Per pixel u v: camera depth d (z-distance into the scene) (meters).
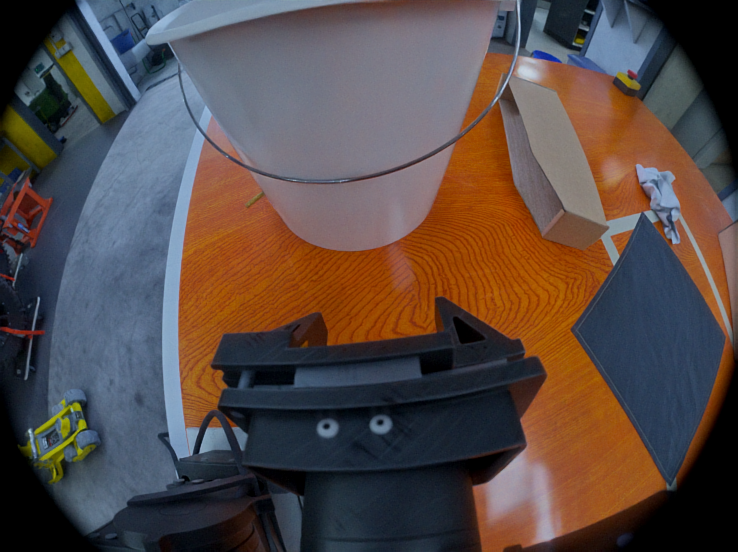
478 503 0.194
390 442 0.065
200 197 0.377
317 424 0.072
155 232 1.266
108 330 1.039
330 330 0.284
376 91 0.127
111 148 1.782
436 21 0.094
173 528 0.058
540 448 0.210
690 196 0.334
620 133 0.414
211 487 0.104
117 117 2.091
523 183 0.346
